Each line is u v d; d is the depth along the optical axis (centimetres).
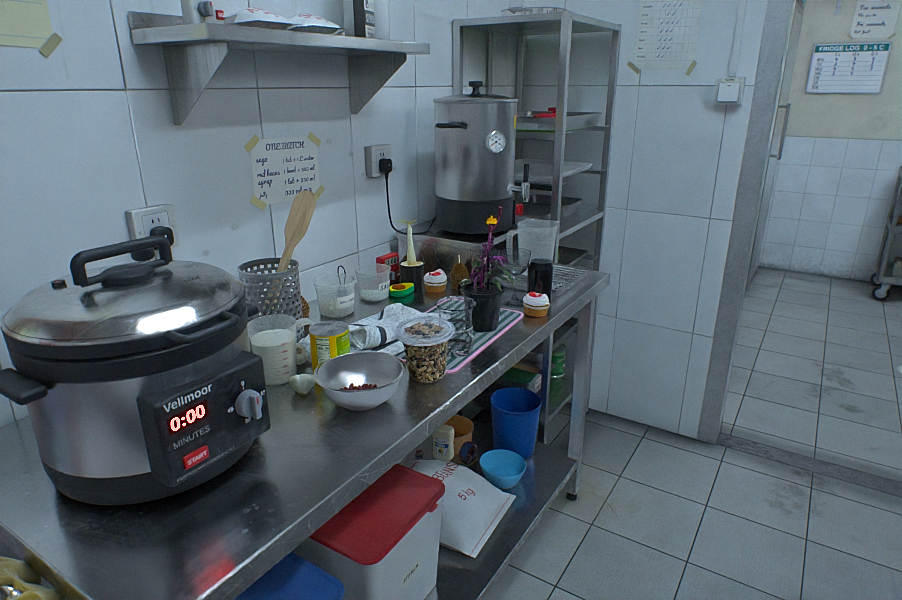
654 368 240.1
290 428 98.8
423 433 101.5
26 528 76.6
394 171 178.2
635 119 216.4
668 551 181.8
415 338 108.5
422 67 180.5
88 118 103.1
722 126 201.4
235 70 126.0
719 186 207.3
